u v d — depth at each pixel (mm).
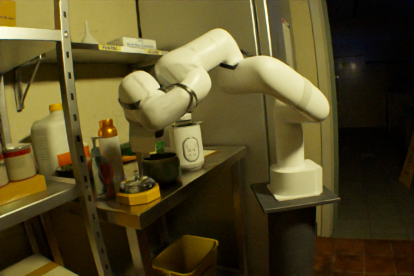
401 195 2363
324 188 785
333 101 1856
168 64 545
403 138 3534
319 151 1871
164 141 1518
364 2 3976
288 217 750
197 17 1286
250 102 1251
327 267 1582
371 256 1584
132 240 675
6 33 459
